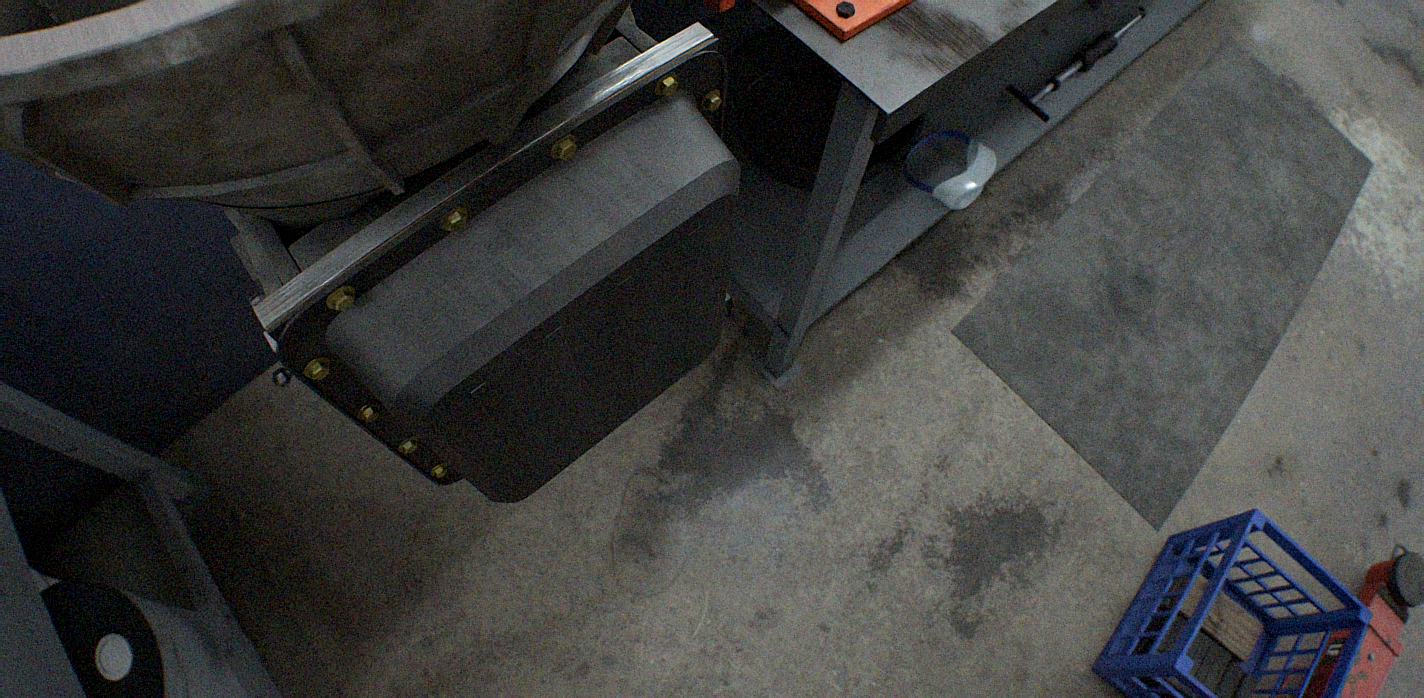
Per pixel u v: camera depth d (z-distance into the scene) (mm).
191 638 1025
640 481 1408
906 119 736
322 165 278
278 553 1302
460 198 372
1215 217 1729
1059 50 1629
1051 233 1672
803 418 1474
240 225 410
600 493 1394
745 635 1310
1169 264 1662
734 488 1413
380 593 1292
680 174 420
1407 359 1623
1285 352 1602
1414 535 1436
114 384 1138
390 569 1311
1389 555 1415
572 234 401
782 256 1367
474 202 384
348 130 255
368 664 1241
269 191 303
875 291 1591
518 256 393
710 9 1600
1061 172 1751
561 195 407
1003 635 1330
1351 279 1704
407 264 381
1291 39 2061
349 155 280
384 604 1285
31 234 830
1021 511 1424
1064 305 1598
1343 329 1641
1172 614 1178
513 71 299
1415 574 1246
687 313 539
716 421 1462
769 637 1311
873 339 1548
